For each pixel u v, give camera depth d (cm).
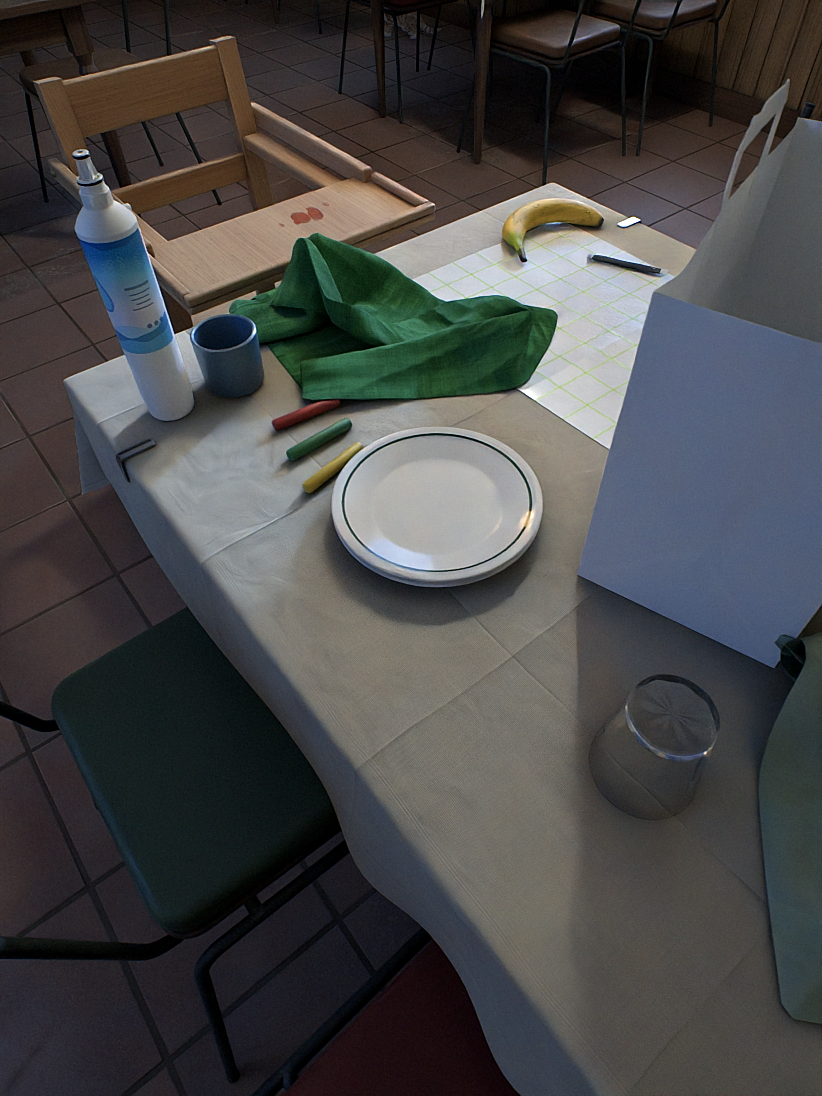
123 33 420.3
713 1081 40.0
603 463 72.1
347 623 60.2
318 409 76.9
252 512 68.6
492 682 56.4
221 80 129.2
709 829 48.8
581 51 256.5
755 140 304.8
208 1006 81.4
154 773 82.1
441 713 54.7
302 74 369.2
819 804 49.0
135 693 88.8
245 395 80.2
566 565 63.8
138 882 74.9
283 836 77.4
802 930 43.9
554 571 63.4
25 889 117.2
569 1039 41.4
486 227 104.4
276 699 65.9
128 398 80.3
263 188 143.8
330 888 116.5
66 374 207.2
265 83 361.2
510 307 80.3
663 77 333.5
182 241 106.7
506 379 79.3
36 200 280.4
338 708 55.2
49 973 109.4
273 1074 68.9
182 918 72.6
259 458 73.5
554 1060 43.3
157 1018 105.4
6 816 124.9
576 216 102.5
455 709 54.9
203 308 95.9
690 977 43.2
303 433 75.9
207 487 70.9
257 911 78.0
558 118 324.4
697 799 50.2
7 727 135.8
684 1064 40.5
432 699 55.5
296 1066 69.2
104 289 65.0
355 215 111.0
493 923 45.3
